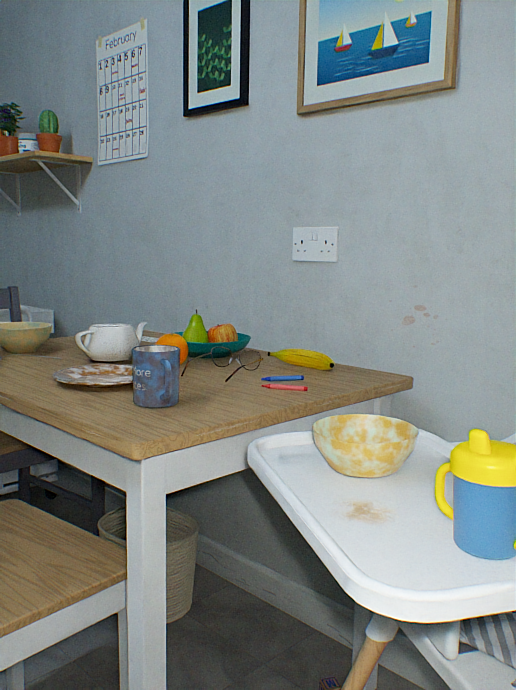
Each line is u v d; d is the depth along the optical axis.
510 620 0.807
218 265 1.888
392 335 1.486
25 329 1.544
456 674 0.725
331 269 1.594
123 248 2.226
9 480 2.448
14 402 1.139
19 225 2.765
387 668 1.567
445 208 1.364
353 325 1.562
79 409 1.059
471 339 1.350
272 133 1.691
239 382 1.293
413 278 1.434
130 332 1.487
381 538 0.614
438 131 1.360
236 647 1.638
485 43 1.272
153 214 2.087
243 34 1.705
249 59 1.725
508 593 0.500
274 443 0.890
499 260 1.292
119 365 1.363
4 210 2.855
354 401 1.233
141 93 2.072
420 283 1.423
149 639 0.983
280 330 1.735
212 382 1.289
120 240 2.234
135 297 2.202
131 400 1.127
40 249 2.652
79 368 1.328
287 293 1.705
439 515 0.666
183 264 2.002
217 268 1.892
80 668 1.546
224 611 1.799
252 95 1.729
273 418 1.073
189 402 1.120
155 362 1.058
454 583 0.533
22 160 2.298
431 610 0.487
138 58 2.067
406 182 1.424
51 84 2.468
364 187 1.504
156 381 1.064
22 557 1.135
